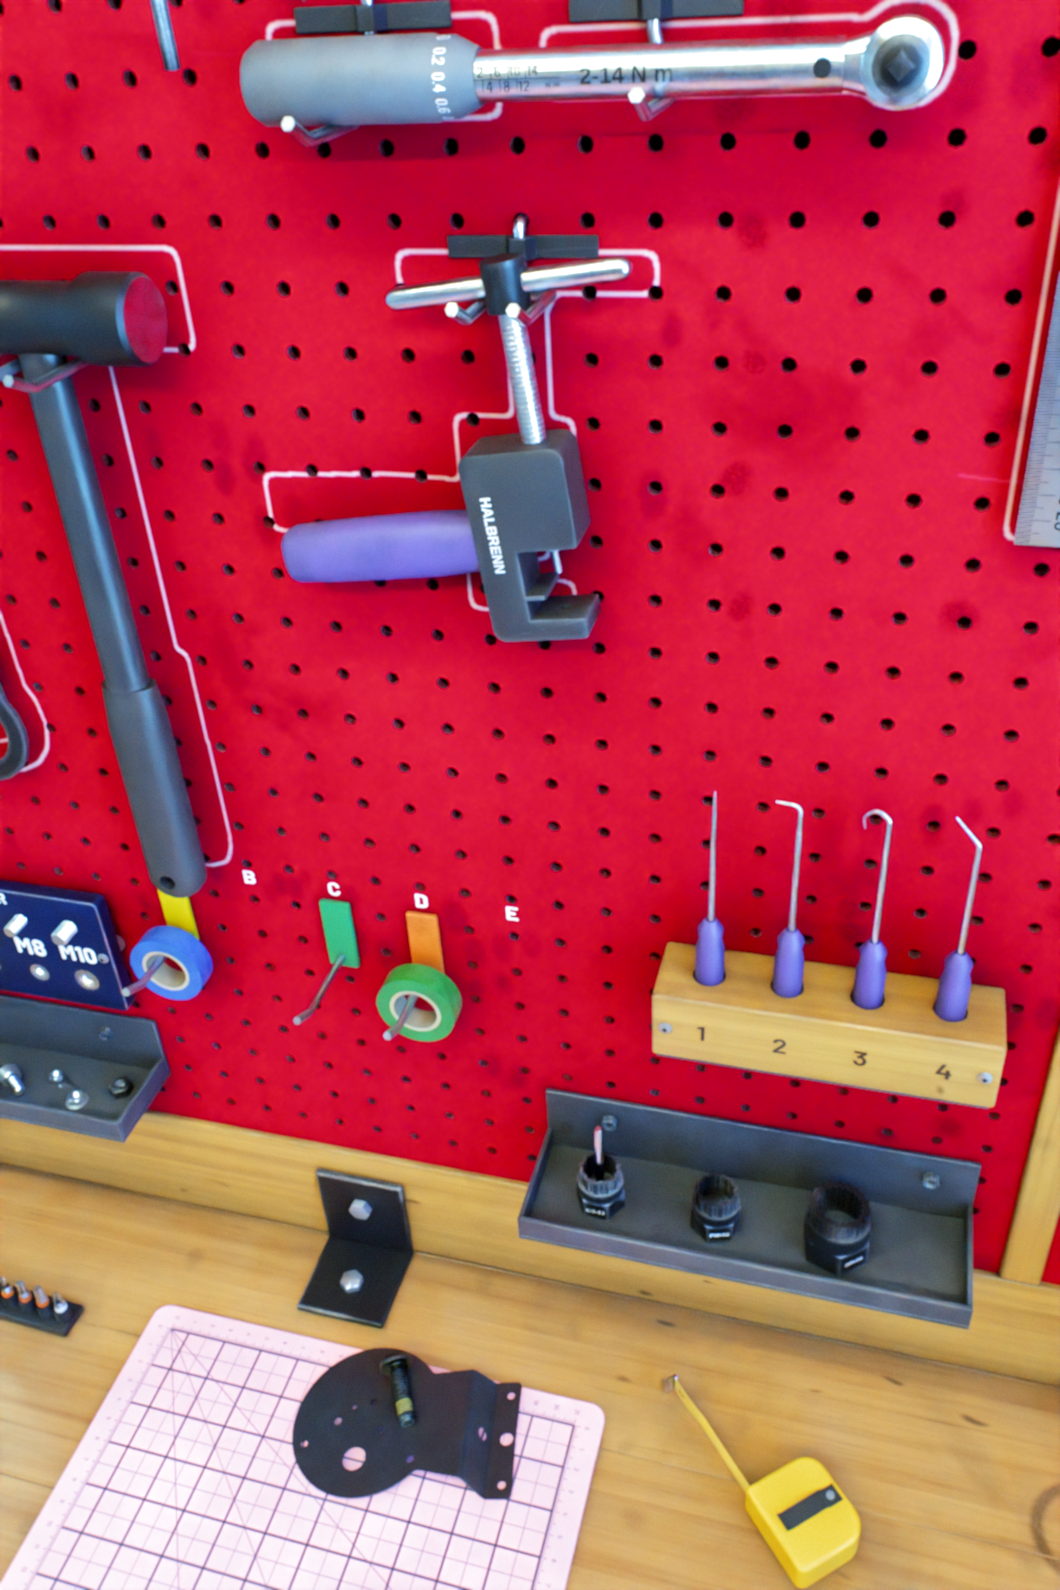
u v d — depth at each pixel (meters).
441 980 0.697
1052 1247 0.711
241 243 0.517
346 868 0.695
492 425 0.531
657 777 0.607
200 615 0.627
